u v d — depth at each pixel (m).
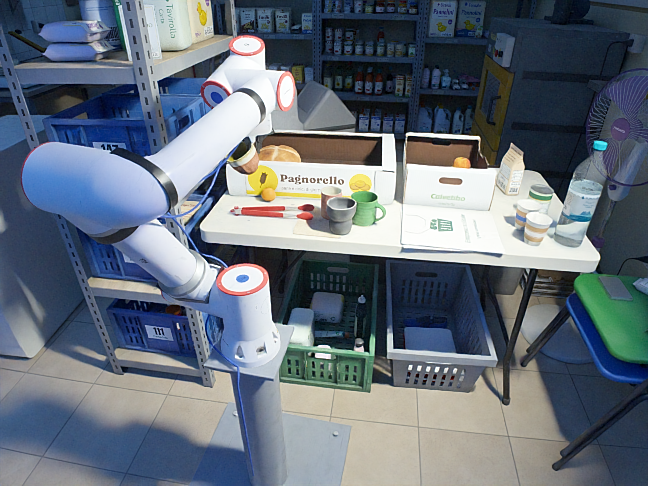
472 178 1.391
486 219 1.382
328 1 3.722
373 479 1.390
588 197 1.151
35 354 1.819
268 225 1.360
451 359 1.532
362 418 1.590
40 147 0.639
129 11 0.983
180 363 1.688
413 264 2.026
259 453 1.214
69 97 3.650
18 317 1.714
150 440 1.503
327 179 1.462
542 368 1.789
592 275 1.476
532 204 1.336
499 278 2.155
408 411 1.616
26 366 1.782
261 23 3.836
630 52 2.099
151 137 1.152
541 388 1.700
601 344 1.316
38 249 1.815
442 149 1.752
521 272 2.116
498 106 2.408
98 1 1.234
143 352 1.735
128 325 1.682
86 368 1.782
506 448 1.478
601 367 1.249
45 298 1.872
